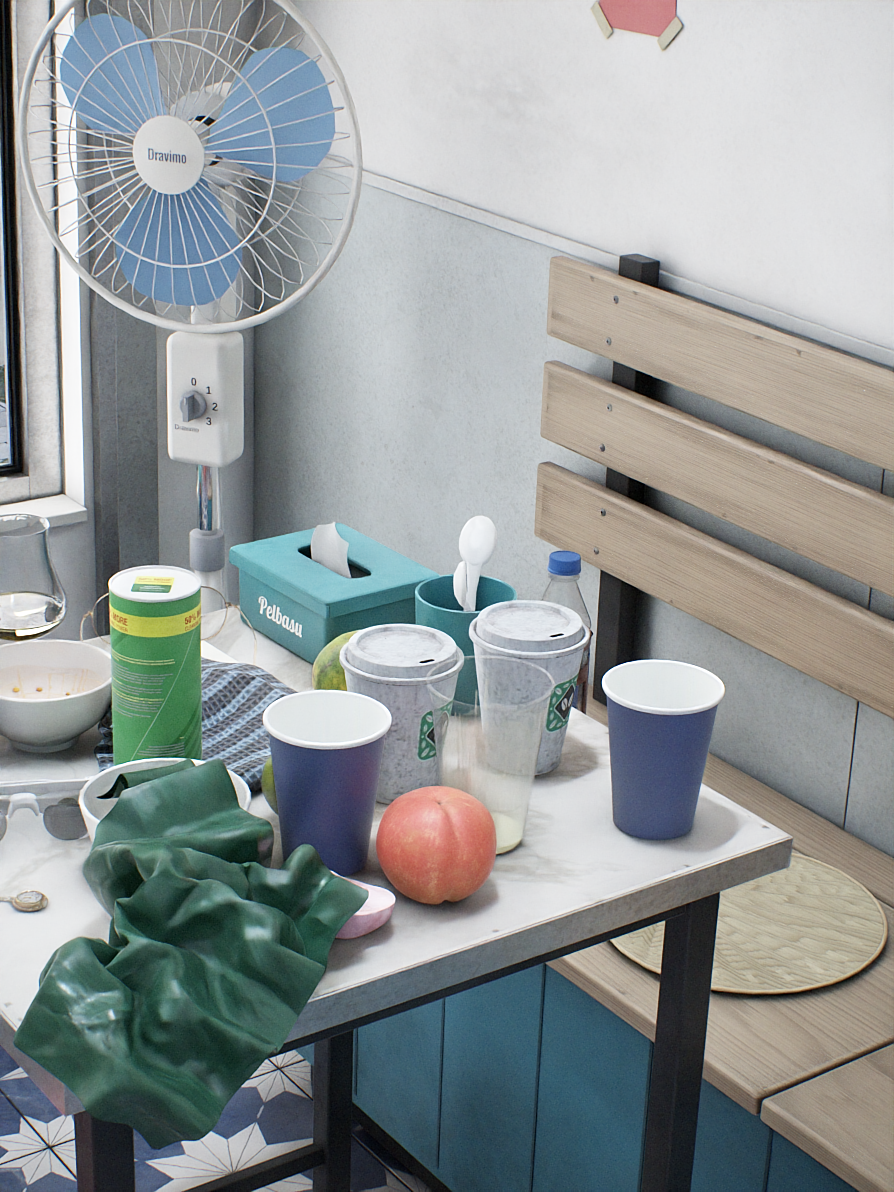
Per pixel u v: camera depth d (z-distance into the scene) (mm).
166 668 1627
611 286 2394
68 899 1561
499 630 1723
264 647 1978
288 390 3099
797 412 2194
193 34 2942
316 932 1503
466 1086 2294
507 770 1764
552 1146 2181
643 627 2548
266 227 3066
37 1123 2544
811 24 2154
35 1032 1364
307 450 3088
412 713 1670
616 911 1596
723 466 2300
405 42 2719
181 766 1579
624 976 2039
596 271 2417
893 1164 1783
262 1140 2532
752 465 2263
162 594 1620
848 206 2162
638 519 2431
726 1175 1957
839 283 2193
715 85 2283
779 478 2234
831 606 2206
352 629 1927
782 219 2241
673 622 2502
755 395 2239
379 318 2877
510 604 1775
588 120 2462
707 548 2345
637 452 2411
